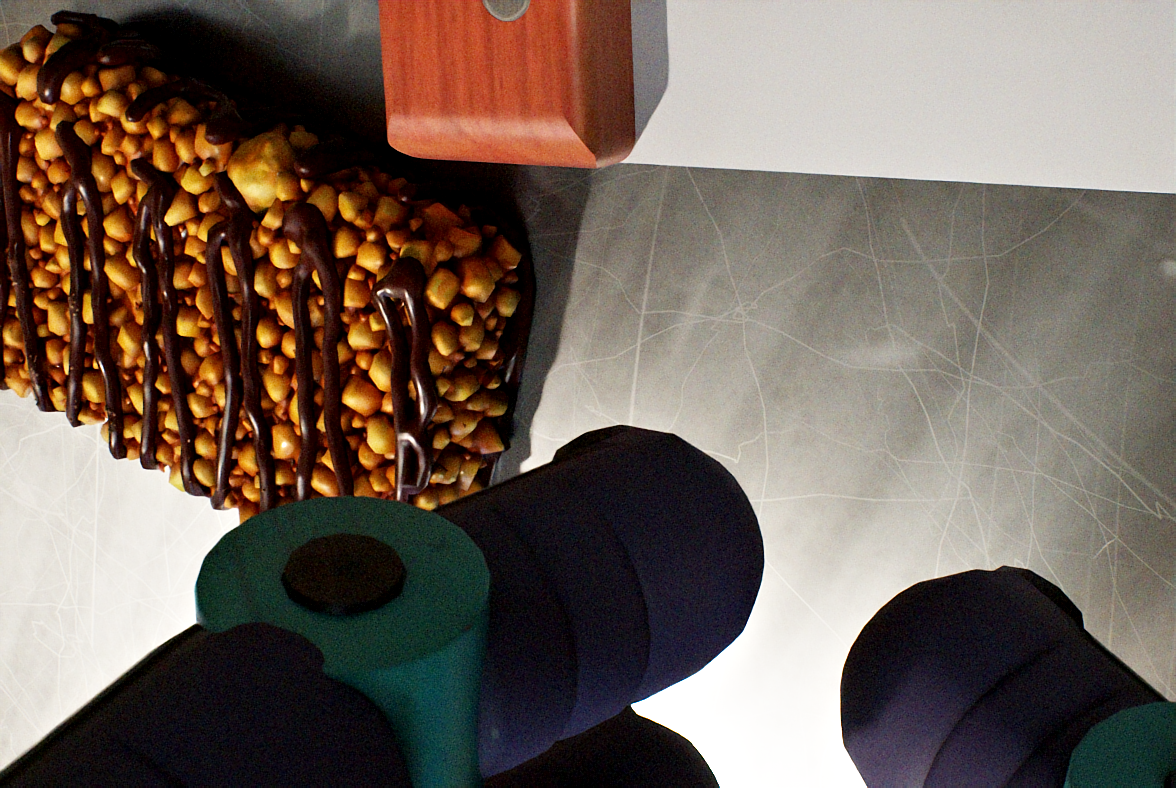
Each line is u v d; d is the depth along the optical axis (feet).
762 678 0.762
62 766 0.243
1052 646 0.325
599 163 0.679
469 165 0.784
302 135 0.802
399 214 0.754
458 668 0.274
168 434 0.847
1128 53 0.582
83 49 0.826
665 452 0.318
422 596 0.278
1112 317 0.643
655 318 0.750
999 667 0.321
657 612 0.303
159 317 0.833
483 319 0.756
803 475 0.728
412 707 0.270
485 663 0.284
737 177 0.713
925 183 0.670
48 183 0.859
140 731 0.247
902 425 0.699
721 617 0.312
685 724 0.791
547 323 0.781
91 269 0.843
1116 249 0.637
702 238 0.729
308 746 0.254
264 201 0.785
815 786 0.760
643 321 0.753
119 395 0.857
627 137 0.686
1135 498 0.654
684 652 0.309
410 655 0.266
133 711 0.252
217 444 0.832
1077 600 0.676
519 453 0.806
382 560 0.283
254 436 0.808
